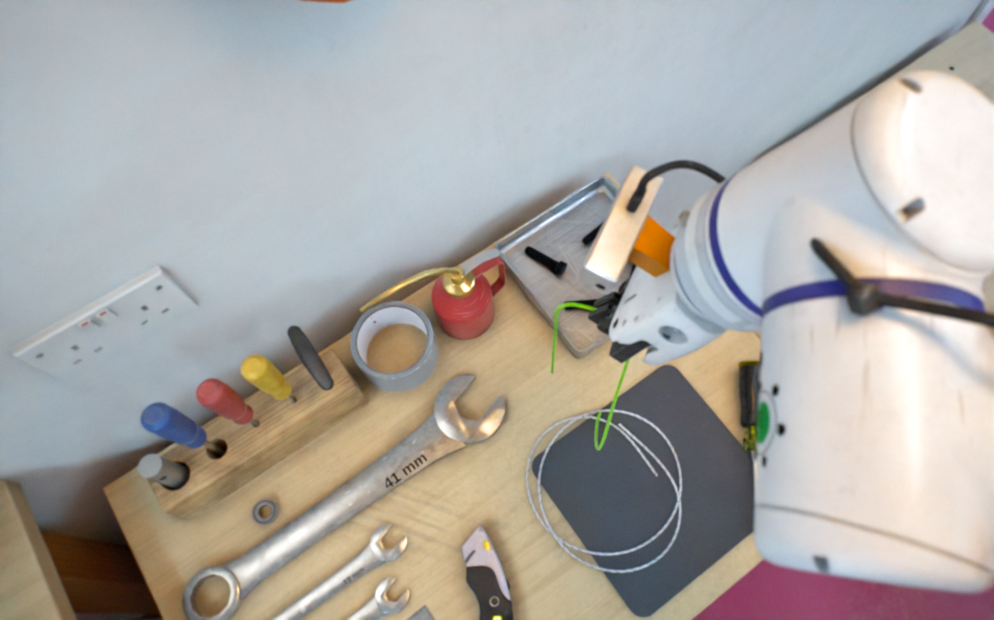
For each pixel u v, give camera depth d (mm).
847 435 303
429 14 655
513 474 901
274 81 607
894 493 290
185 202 652
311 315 944
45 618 747
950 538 284
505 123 870
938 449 294
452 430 911
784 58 1240
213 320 820
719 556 857
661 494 886
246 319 859
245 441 848
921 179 312
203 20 524
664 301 491
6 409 723
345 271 910
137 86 533
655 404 932
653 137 1164
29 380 710
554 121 936
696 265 436
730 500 883
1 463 787
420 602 842
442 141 820
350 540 871
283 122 649
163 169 608
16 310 630
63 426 803
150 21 500
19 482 835
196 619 820
